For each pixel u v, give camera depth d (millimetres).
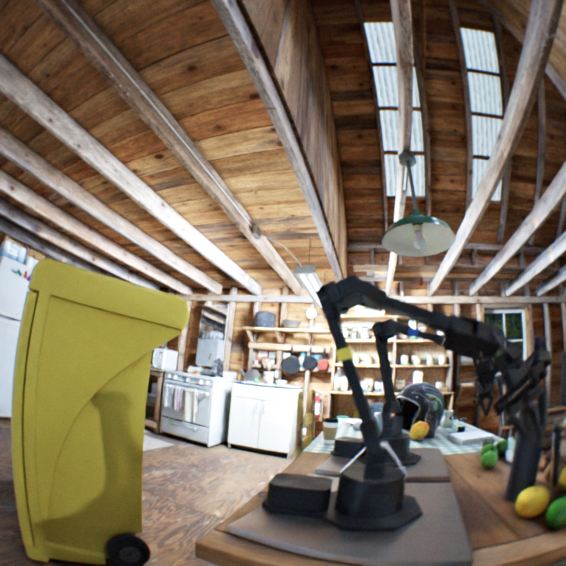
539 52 512
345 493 435
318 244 2947
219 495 1941
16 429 704
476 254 3615
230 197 2160
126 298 1082
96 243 2966
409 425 1372
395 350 3396
